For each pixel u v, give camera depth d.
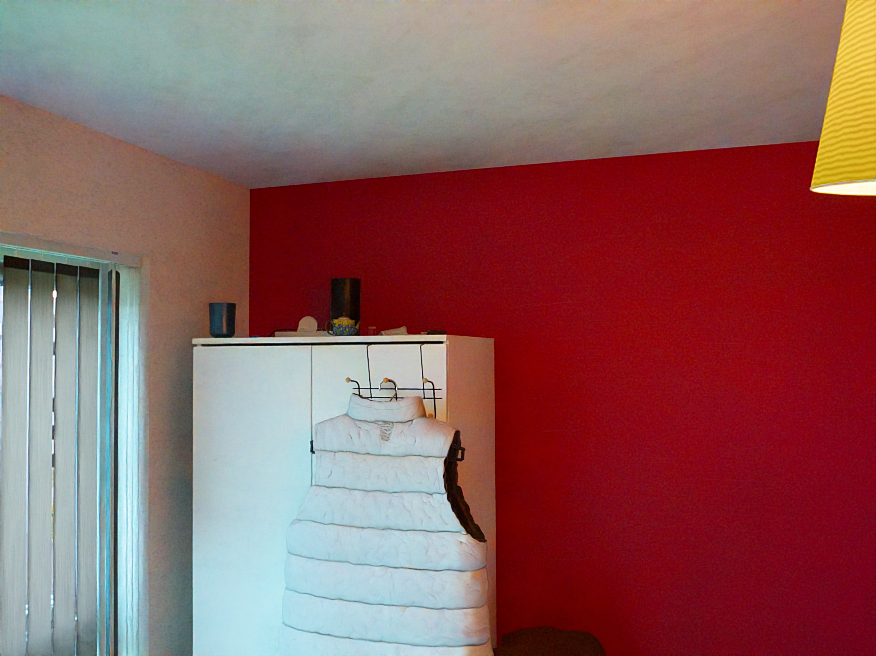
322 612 1.773
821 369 2.149
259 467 2.035
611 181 2.358
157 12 1.336
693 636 2.231
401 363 1.915
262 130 2.054
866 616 2.087
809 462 2.149
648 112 1.920
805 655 2.132
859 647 2.089
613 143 2.205
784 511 2.165
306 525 1.818
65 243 1.965
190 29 1.409
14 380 1.821
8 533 1.791
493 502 2.321
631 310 2.325
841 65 0.583
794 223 2.186
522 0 1.305
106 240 2.066
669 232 2.297
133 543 2.222
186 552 2.376
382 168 2.488
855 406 2.117
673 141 2.185
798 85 1.722
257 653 2.016
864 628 2.087
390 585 1.742
